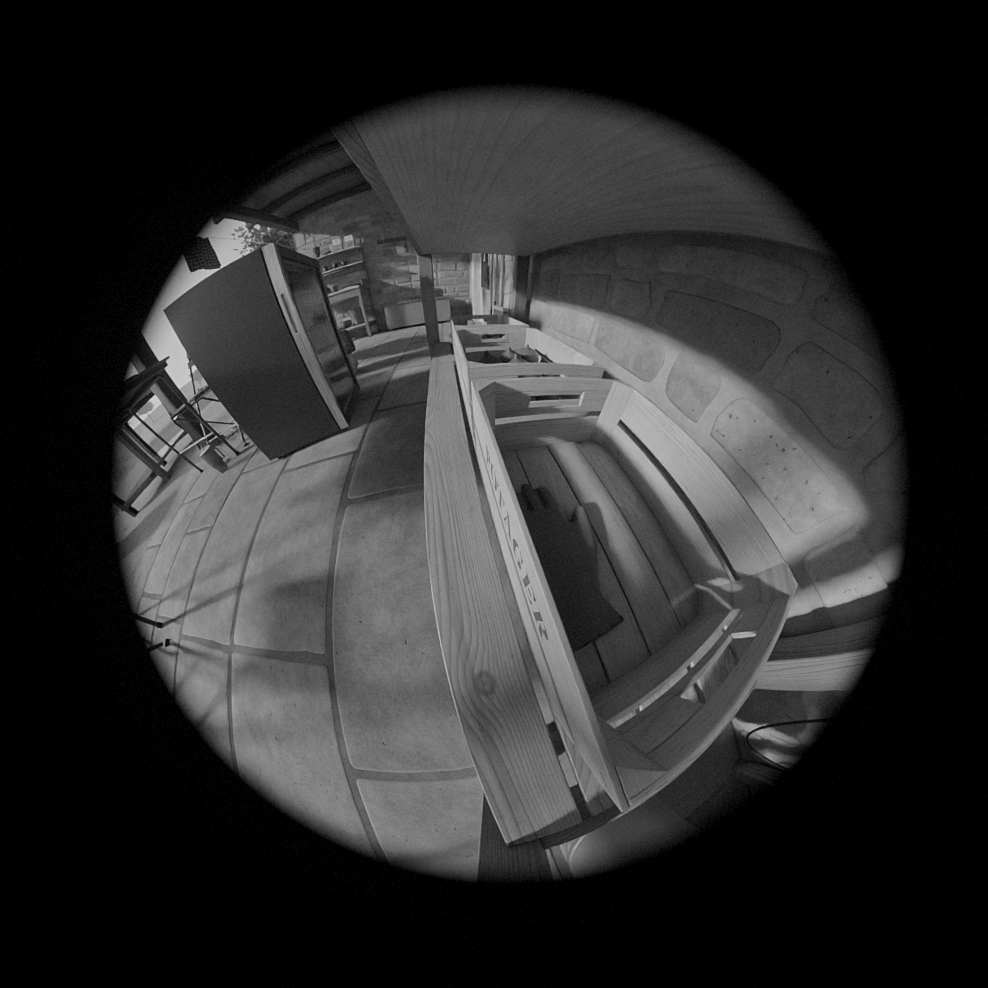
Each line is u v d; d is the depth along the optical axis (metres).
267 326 0.274
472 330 0.517
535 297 0.816
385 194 0.104
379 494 0.549
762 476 0.201
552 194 0.143
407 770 0.139
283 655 0.218
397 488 0.568
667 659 0.135
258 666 0.169
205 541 0.289
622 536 0.267
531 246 0.474
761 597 0.105
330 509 0.494
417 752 0.171
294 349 0.386
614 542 0.261
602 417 0.352
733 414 0.235
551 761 0.096
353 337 2.497
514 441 0.348
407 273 2.029
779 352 0.121
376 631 0.321
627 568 0.236
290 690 0.172
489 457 0.192
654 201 0.092
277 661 0.201
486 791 0.070
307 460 0.615
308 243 0.953
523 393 0.273
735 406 0.227
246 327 0.224
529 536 0.115
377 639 0.311
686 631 0.166
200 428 0.484
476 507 0.295
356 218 1.017
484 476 0.293
